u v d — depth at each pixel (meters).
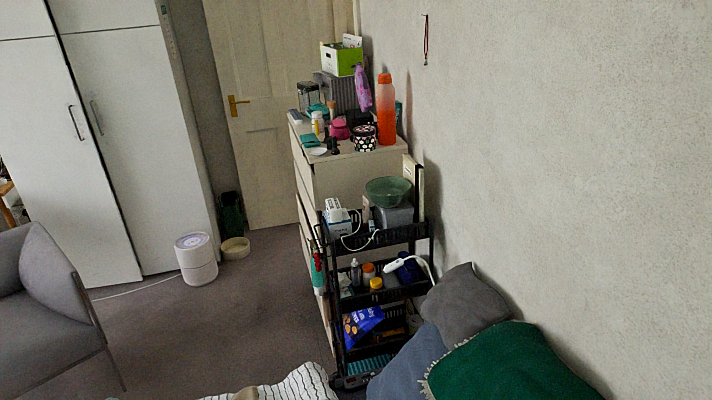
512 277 1.222
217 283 2.927
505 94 1.098
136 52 2.439
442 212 1.626
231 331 2.517
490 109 1.178
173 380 2.235
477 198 1.339
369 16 2.062
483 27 1.140
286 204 3.466
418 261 2.001
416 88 1.657
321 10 2.913
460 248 1.527
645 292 0.785
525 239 1.126
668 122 0.684
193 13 2.949
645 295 0.786
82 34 2.341
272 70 3.010
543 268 1.072
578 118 0.869
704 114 0.628
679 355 0.740
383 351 1.864
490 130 1.197
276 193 3.422
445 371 1.076
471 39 1.209
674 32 0.649
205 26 3.000
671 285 0.731
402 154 1.802
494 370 0.979
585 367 0.984
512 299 1.243
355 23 2.236
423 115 1.638
